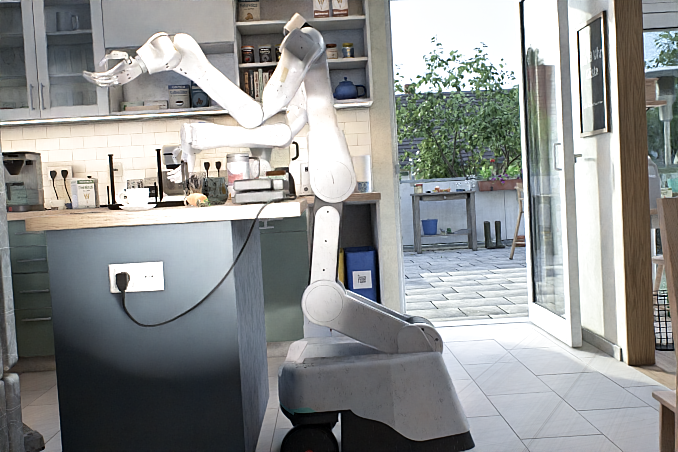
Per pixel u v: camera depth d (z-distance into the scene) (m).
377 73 4.950
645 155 3.782
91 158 4.933
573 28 4.375
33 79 4.574
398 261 5.109
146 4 4.566
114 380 2.265
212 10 4.575
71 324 2.255
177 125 4.934
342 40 4.929
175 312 2.259
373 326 2.651
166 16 4.572
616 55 3.758
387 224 4.995
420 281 7.627
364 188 4.635
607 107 3.898
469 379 3.735
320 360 2.590
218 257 2.255
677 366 2.005
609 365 3.857
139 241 2.248
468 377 3.774
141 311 2.257
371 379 2.515
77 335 2.257
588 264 4.347
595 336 4.264
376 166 4.977
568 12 4.445
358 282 4.474
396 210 5.093
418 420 2.529
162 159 4.582
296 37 2.431
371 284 4.477
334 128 2.621
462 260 9.460
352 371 2.510
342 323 2.651
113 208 2.776
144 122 4.929
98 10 4.563
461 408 2.609
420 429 2.525
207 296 2.223
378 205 4.409
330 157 2.625
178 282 2.256
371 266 4.469
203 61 2.479
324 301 2.647
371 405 2.503
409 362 2.558
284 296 4.402
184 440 2.277
